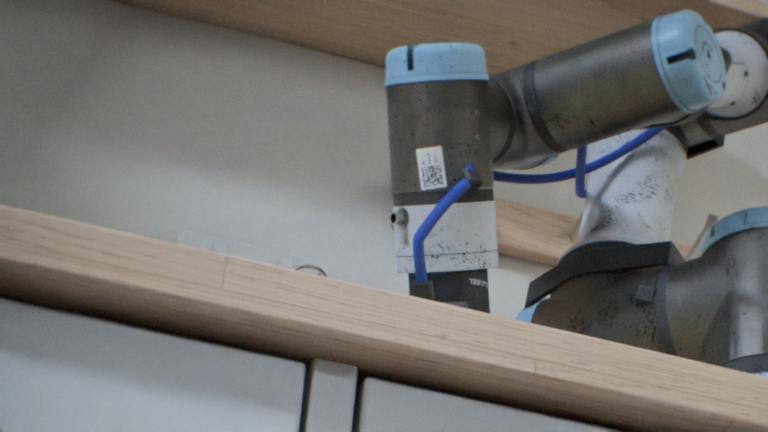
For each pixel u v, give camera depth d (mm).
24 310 783
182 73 1396
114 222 1315
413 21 1413
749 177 1552
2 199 1291
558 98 1103
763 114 1276
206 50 1415
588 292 1168
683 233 1497
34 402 765
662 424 869
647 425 871
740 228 1115
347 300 818
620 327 1137
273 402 806
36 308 786
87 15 1391
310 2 1397
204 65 1407
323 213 1382
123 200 1326
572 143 1125
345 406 820
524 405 859
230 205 1356
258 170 1379
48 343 780
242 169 1375
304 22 1420
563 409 861
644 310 1130
